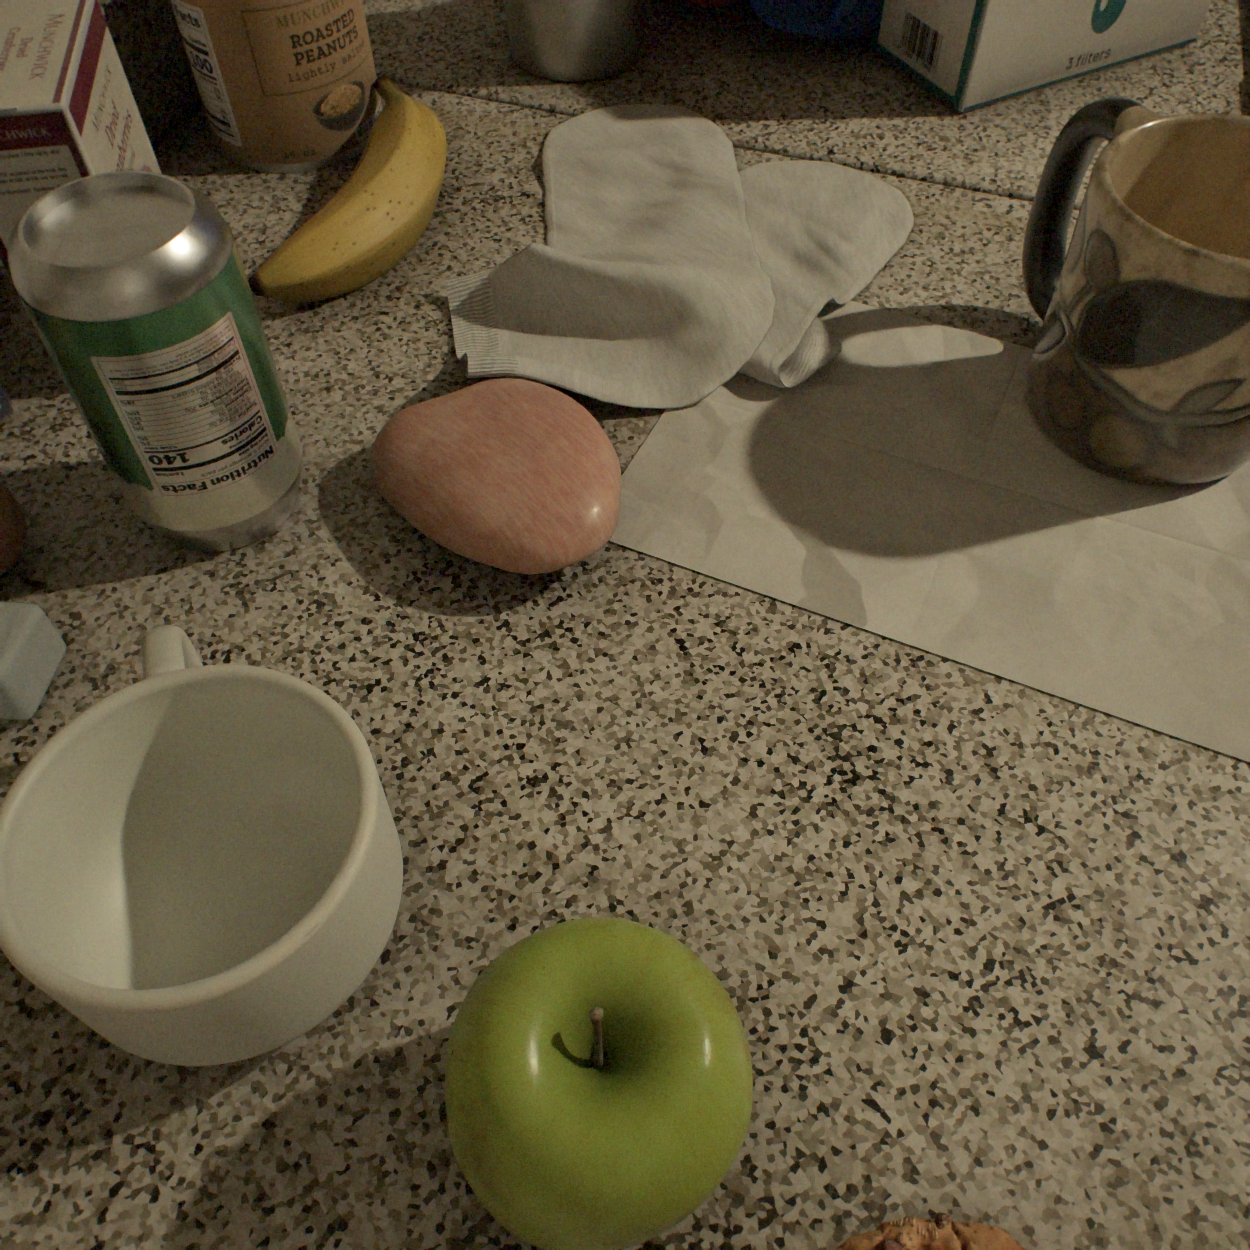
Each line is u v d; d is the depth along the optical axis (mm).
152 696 305
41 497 437
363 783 284
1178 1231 279
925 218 550
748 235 527
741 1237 279
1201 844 343
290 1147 292
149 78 578
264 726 325
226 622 399
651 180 566
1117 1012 312
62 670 386
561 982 252
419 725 371
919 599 402
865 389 471
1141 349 390
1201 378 388
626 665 386
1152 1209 282
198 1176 288
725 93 626
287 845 337
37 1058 306
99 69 427
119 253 334
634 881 337
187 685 307
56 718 374
